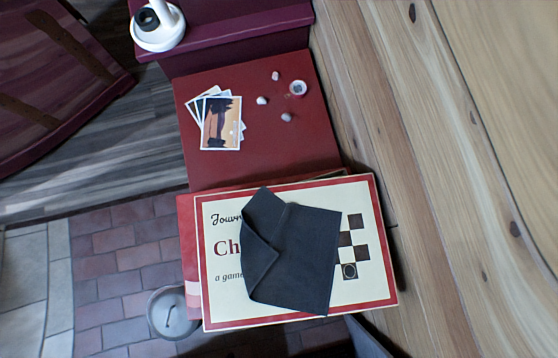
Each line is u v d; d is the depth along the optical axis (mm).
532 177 222
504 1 219
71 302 1273
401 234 517
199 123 780
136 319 1255
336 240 532
